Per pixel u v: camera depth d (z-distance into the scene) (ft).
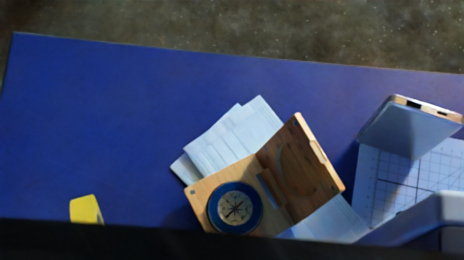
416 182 2.059
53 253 0.304
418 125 1.821
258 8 5.035
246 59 2.165
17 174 1.977
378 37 5.032
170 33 4.904
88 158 2.010
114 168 2.006
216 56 2.159
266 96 2.126
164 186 1.999
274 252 0.340
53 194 1.965
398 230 0.773
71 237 0.334
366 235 0.914
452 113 1.750
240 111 2.072
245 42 4.930
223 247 0.338
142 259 0.306
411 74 2.193
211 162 2.012
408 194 2.044
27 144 2.010
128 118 2.063
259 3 5.050
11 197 1.953
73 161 2.003
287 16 5.032
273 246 0.341
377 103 2.149
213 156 2.018
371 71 2.186
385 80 2.179
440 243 0.648
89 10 4.911
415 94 2.170
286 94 2.134
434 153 2.096
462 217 0.657
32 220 0.336
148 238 0.337
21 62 2.097
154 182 2.001
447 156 2.096
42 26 4.837
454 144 2.112
